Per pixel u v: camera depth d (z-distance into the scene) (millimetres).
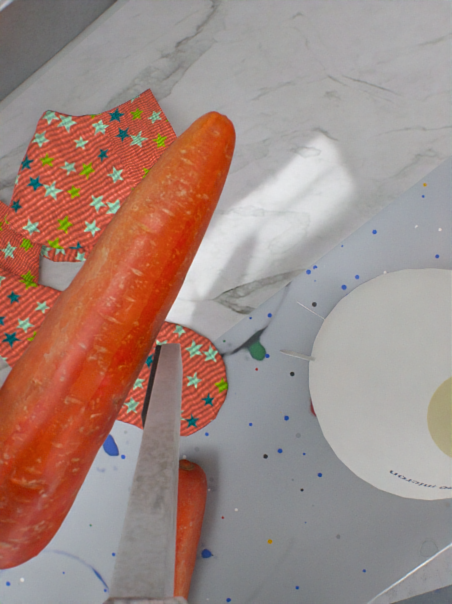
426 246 398
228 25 400
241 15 399
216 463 418
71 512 428
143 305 148
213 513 420
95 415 150
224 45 401
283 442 413
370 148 397
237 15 399
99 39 407
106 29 406
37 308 406
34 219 390
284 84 399
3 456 142
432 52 390
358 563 414
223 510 419
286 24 397
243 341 411
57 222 393
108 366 146
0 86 397
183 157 149
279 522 416
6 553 148
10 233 409
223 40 401
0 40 355
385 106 395
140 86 407
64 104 411
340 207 401
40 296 406
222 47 401
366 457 307
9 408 145
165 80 405
